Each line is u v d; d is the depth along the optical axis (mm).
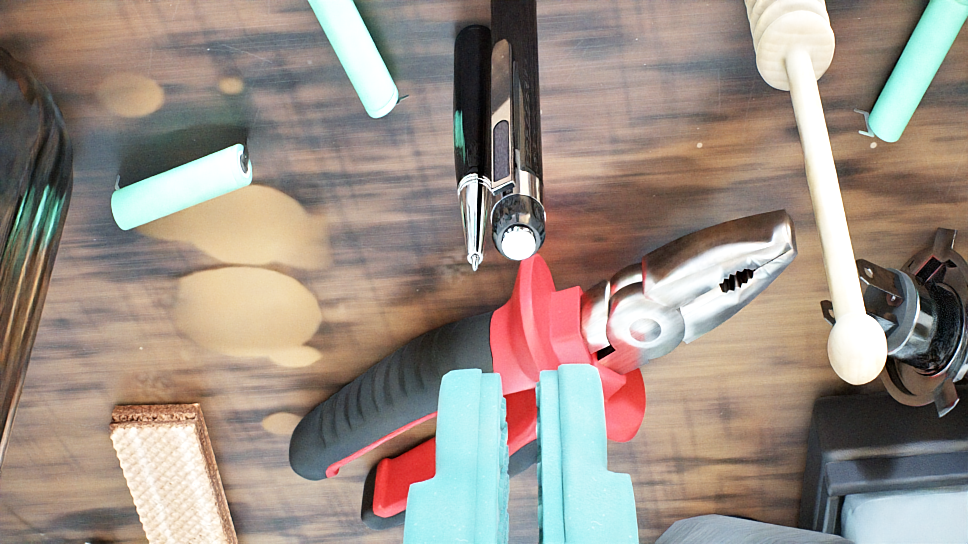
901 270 371
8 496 472
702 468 461
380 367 408
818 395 433
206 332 411
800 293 399
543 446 186
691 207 374
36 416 440
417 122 353
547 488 179
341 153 360
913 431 408
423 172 365
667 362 421
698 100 348
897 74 333
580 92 346
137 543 493
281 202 372
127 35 333
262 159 362
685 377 426
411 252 387
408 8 327
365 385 409
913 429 408
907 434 408
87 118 352
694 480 466
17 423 443
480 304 402
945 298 368
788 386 430
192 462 441
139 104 348
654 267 361
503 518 184
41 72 341
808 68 297
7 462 458
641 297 361
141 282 396
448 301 401
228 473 463
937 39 321
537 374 370
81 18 329
